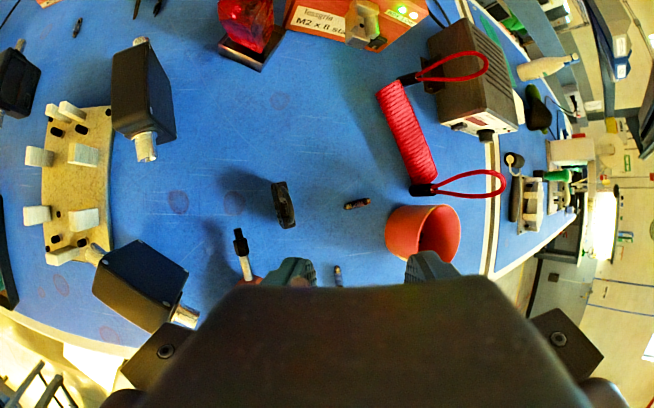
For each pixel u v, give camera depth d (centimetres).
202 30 16.8
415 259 7.8
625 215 131.1
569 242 228.4
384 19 17.9
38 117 8.4
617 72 18.6
